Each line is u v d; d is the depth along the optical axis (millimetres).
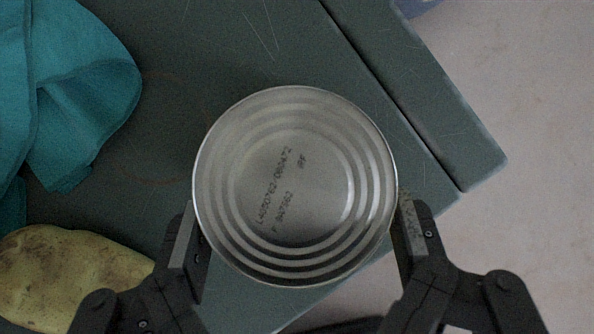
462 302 131
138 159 262
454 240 887
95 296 137
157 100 258
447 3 840
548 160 864
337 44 251
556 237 879
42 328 226
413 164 257
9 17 242
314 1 249
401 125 254
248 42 253
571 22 836
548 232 878
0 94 239
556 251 882
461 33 845
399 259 160
